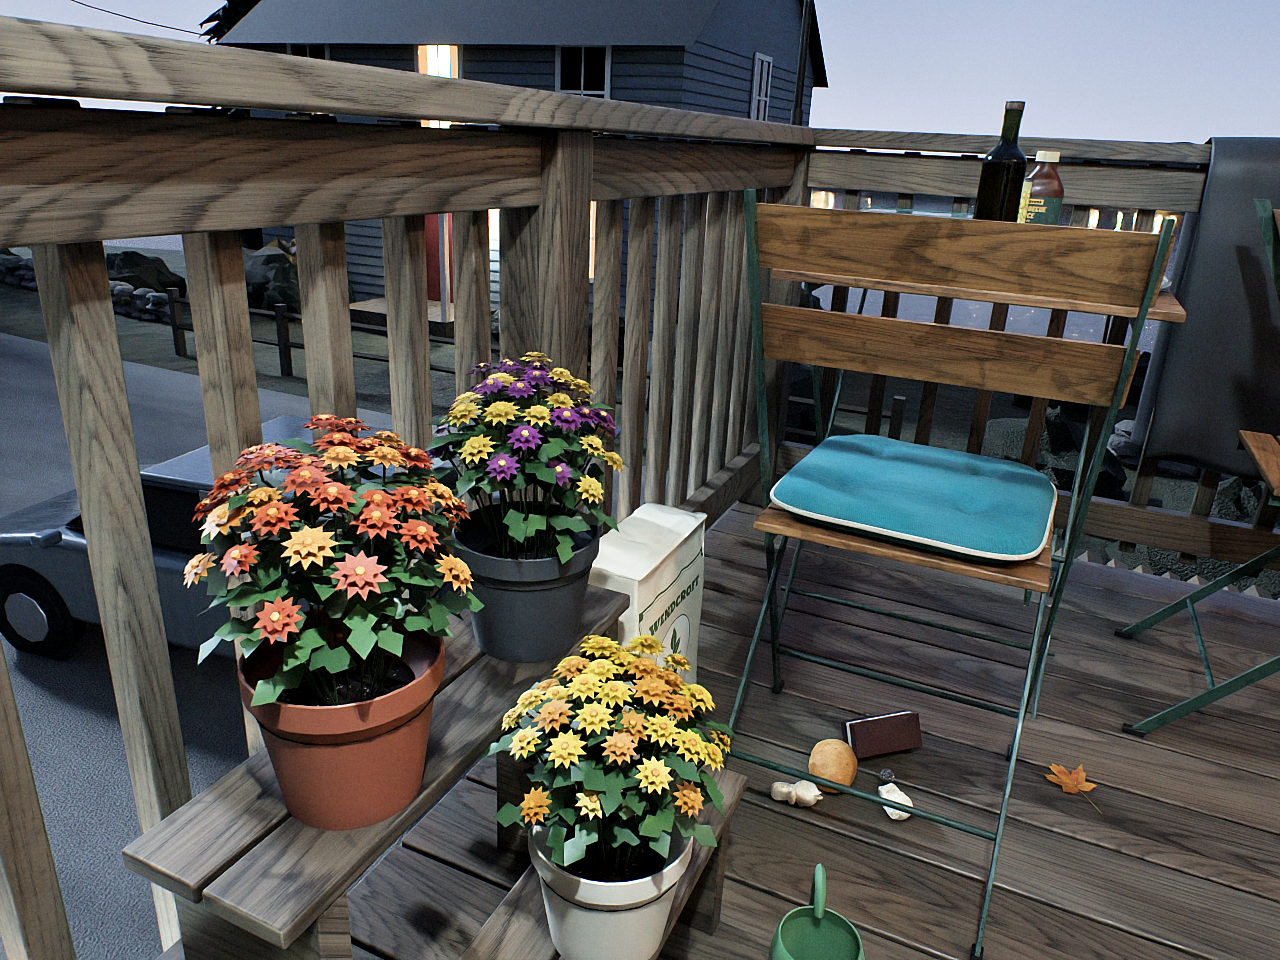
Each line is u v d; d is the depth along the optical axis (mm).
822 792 1335
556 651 912
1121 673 1688
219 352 764
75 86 529
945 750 1443
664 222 1609
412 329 987
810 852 1219
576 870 791
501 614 876
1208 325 1779
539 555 928
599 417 872
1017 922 1124
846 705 1547
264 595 592
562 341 1171
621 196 1305
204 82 605
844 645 1735
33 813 683
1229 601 1993
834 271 969
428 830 1223
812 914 970
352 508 578
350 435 621
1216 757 1460
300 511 595
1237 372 1790
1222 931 1127
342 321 885
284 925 594
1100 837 1274
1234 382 1798
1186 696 1625
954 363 988
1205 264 1750
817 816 1286
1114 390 931
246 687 632
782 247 975
